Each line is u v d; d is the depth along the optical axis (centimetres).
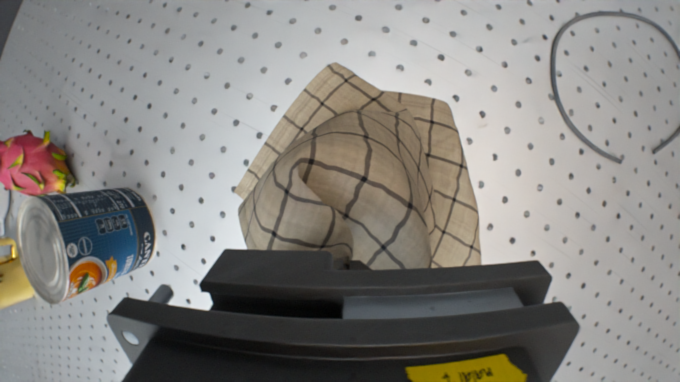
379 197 14.1
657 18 18.1
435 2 21.8
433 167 22.4
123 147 26.5
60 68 27.4
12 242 29.0
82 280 17.4
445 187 22.2
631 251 20.9
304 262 7.6
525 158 22.0
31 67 28.4
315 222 14.5
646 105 19.5
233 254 8.0
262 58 24.0
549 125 21.4
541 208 22.1
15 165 20.7
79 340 30.5
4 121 30.3
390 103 22.4
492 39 21.5
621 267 21.2
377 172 13.9
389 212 14.2
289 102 24.0
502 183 22.4
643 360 21.1
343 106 23.1
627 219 20.8
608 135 20.6
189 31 24.7
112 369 29.9
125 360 29.2
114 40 25.9
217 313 5.7
